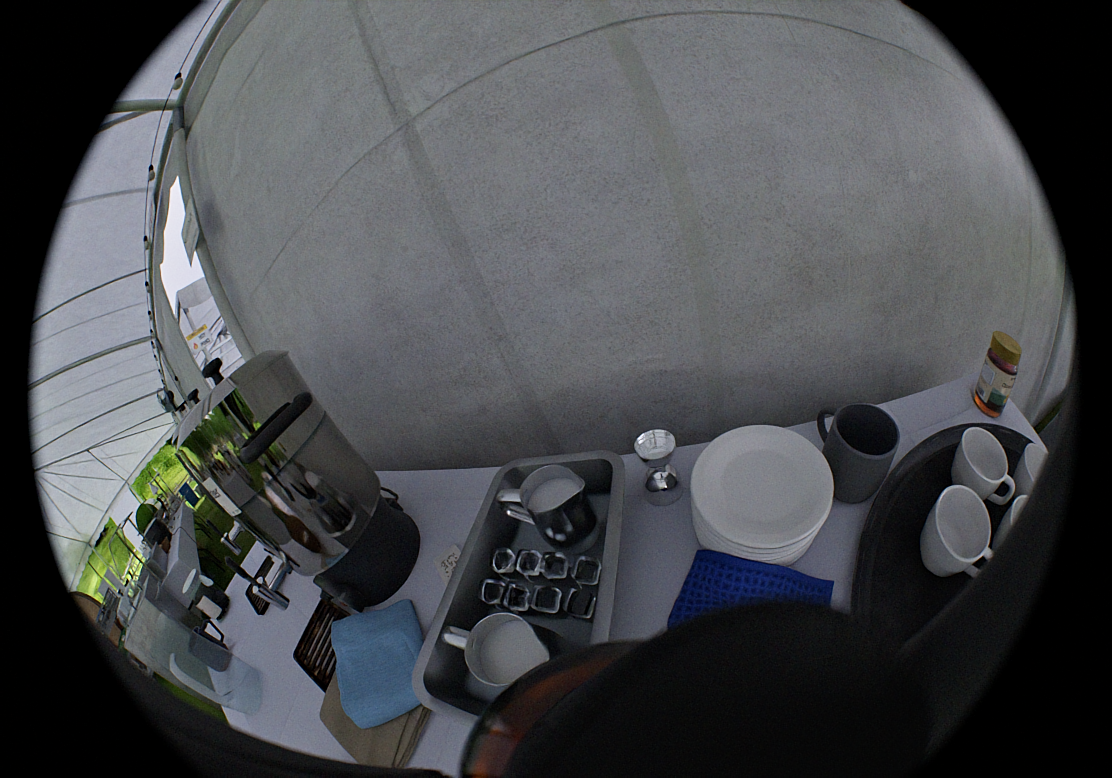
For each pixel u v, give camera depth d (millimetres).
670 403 516
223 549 1883
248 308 603
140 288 604
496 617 198
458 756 134
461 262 443
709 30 155
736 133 246
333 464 295
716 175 290
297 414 229
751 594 185
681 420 532
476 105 287
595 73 241
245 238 457
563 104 277
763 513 213
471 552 296
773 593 181
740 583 195
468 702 176
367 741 131
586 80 250
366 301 514
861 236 258
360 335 572
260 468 208
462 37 213
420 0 152
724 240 337
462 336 520
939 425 186
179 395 1930
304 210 410
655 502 337
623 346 474
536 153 326
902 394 365
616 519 275
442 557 371
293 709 148
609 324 456
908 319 290
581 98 268
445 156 340
